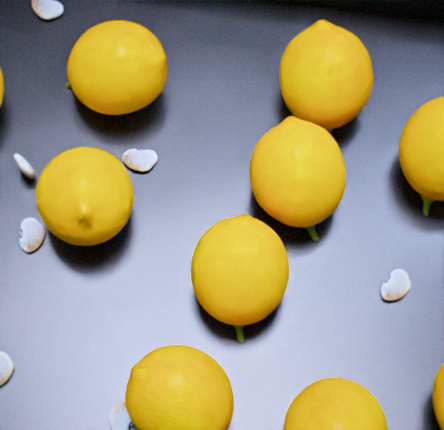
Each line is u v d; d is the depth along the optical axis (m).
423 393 0.752
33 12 0.845
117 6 0.847
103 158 0.751
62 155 0.754
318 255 0.783
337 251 0.785
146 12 0.846
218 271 0.722
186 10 0.847
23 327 0.764
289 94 0.784
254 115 0.819
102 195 0.736
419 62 0.835
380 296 0.774
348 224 0.791
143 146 0.809
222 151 0.809
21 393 0.749
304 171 0.742
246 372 0.755
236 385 0.752
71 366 0.755
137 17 0.844
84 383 0.751
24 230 0.781
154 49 0.777
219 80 0.828
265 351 0.760
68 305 0.769
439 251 0.785
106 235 0.750
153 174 0.802
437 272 0.780
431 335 0.765
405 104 0.823
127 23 0.783
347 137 0.814
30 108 0.818
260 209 0.794
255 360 0.758
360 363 0.758
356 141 0.813
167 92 0.824
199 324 0.766
